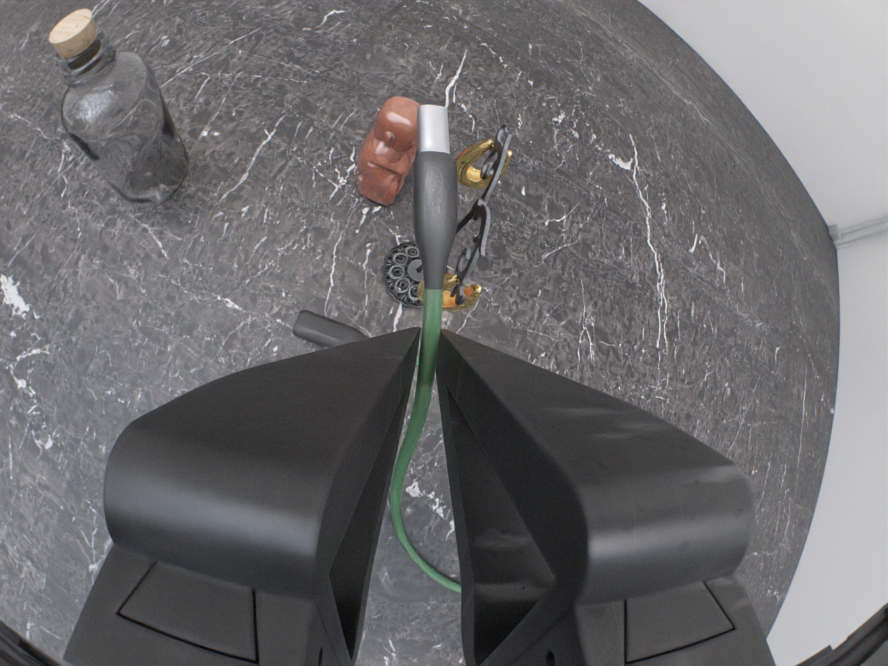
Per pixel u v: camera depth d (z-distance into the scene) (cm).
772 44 25.4
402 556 16.4
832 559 24.3
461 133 20.2
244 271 16.0
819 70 23.6
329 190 17.6
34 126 12.4
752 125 34.4
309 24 18.4
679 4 28.6
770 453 26.5
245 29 17.1
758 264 28.8
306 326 15.6
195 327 15.0
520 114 21.8
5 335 11.4
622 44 27.3
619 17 28.4
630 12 29.5
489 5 22.9
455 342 8.3
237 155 16.4
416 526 16.8
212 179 15.9
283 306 16.3
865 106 22.1
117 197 14.2
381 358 6.3
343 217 17.6
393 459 7.6
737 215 28.6
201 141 15.9
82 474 12.2
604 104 24.6
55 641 9.4
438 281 8.4
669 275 23.9
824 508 29.0
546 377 6.0
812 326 32.4
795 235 33.7
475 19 22.2
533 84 22.6
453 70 20.8
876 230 32.1
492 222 20.0
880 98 19.6
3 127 11.4
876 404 27.5
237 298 15.7
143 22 15.0
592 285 21.5
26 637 8.5
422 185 7.9
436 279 8.4
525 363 6.8
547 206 21.3
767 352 27.6
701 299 24.8
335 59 18.6
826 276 36.6
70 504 11.7
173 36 15.6
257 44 17.2
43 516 11.0
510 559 5.7
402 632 15.7
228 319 15.5
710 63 33.1
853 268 36.6
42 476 11.4
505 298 19.6
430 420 17.7
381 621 15.6
